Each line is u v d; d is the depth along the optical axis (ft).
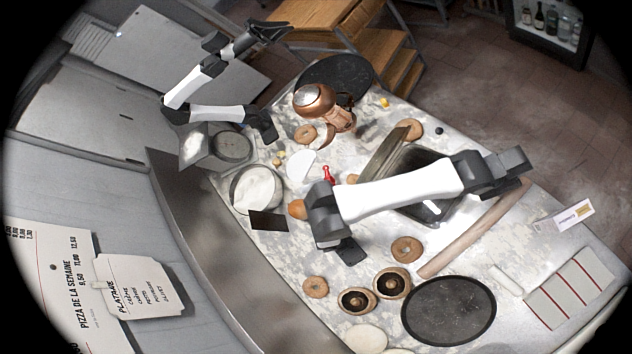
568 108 4.176
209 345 1.613
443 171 1.305
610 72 3.195
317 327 2.438
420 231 2.407
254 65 9.243
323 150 3.130
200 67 2.378
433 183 1.291
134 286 1.615
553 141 4.281
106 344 0.994
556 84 4.371
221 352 1.613
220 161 3.443
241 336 1.848
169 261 2.205
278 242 3.091
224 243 2.848
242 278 2.500
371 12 3.710
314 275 2.774
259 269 2.828
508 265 1.938
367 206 1.311
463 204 2.284
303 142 3.205
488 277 1.993
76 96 3.068
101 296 1.307
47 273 1.068
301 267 2.869
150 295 1.653
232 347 1.733
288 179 3.250
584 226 1.665
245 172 3.383
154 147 3.806
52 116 2.274
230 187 3.359
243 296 2.259
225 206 3.611
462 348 1.858
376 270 2.493
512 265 1.921
